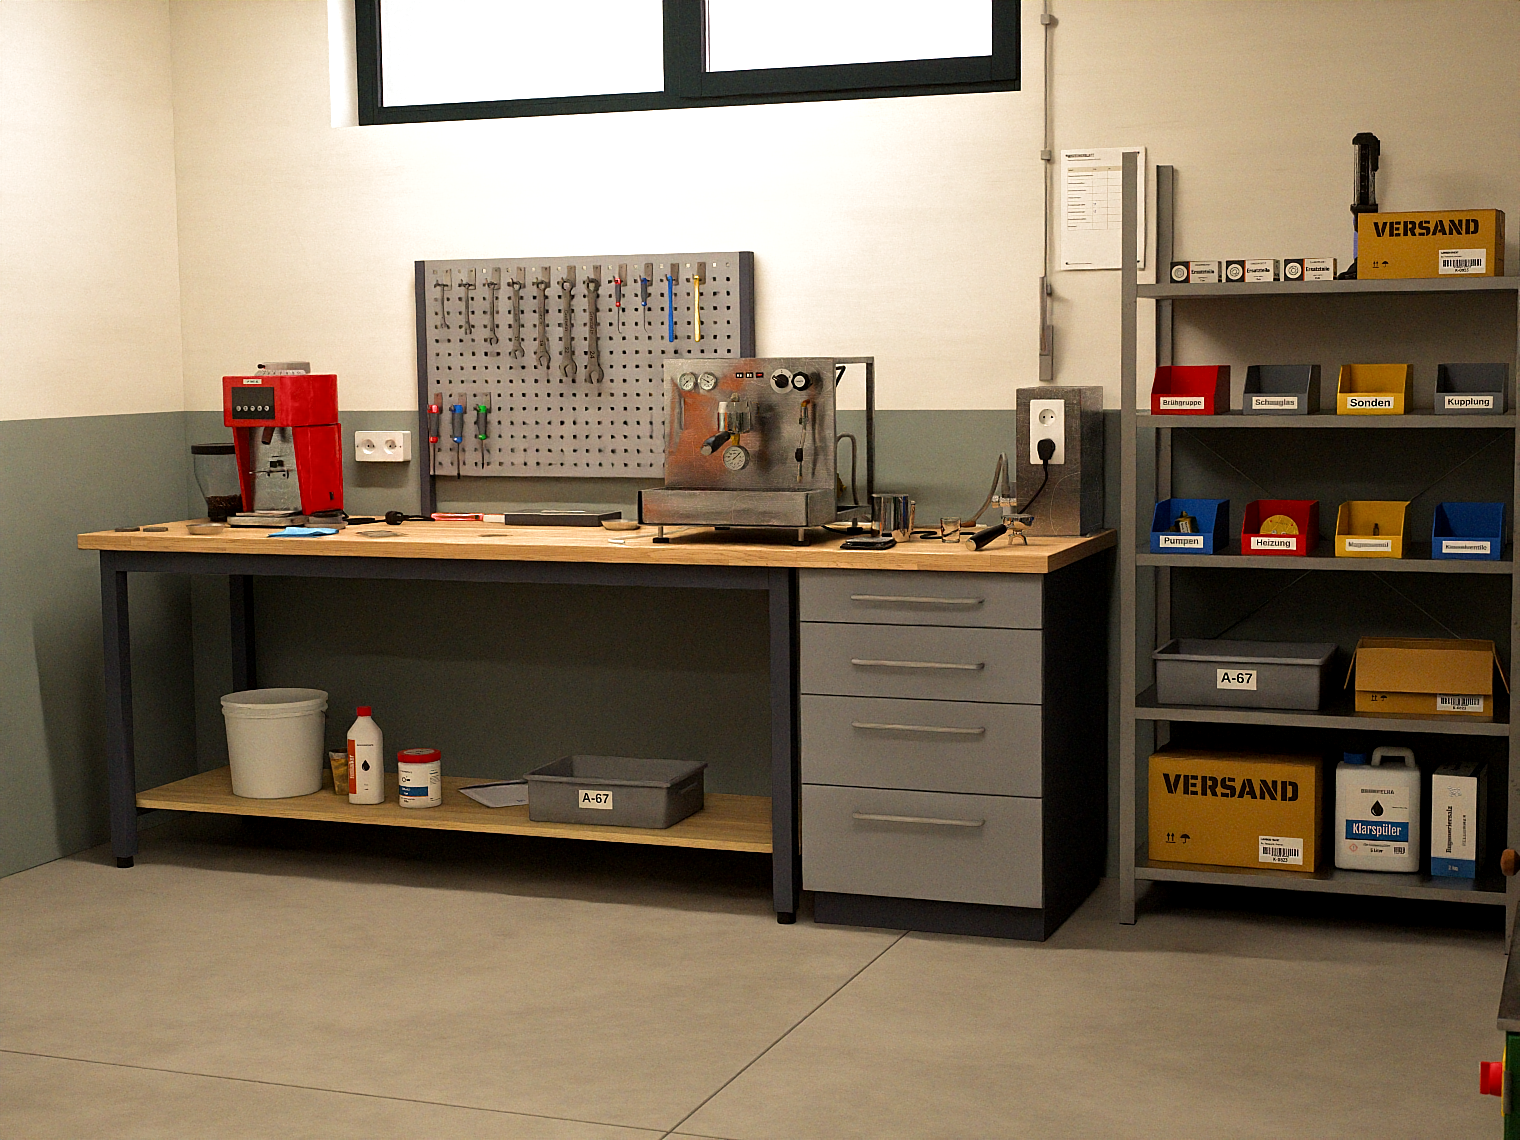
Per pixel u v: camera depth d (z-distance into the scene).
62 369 6.113
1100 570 5.590
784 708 5.294
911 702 5.161
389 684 6.476
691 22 6.089
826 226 5.877
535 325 6.203
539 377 6.167
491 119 6.191
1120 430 5.653
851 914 5.326
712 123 5.962
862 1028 4.530
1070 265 5.651
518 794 6.010
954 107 5.726
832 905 5.341
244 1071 4.309
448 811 5.826
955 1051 4.376
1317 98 5.408
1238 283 5.077
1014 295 5.717
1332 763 5.429
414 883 5.807
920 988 4.805
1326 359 5.458
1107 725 5.737
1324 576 5.509
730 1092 4.152
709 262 5.958
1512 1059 2.634
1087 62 5.595
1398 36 5.328
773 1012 4.646
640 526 5.930
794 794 5.329
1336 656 5.517
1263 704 5.205
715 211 5.983
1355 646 5.499
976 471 5.796
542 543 5.453
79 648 6.208
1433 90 5.312
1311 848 5.205
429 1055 4.392
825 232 5.880
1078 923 5.325
